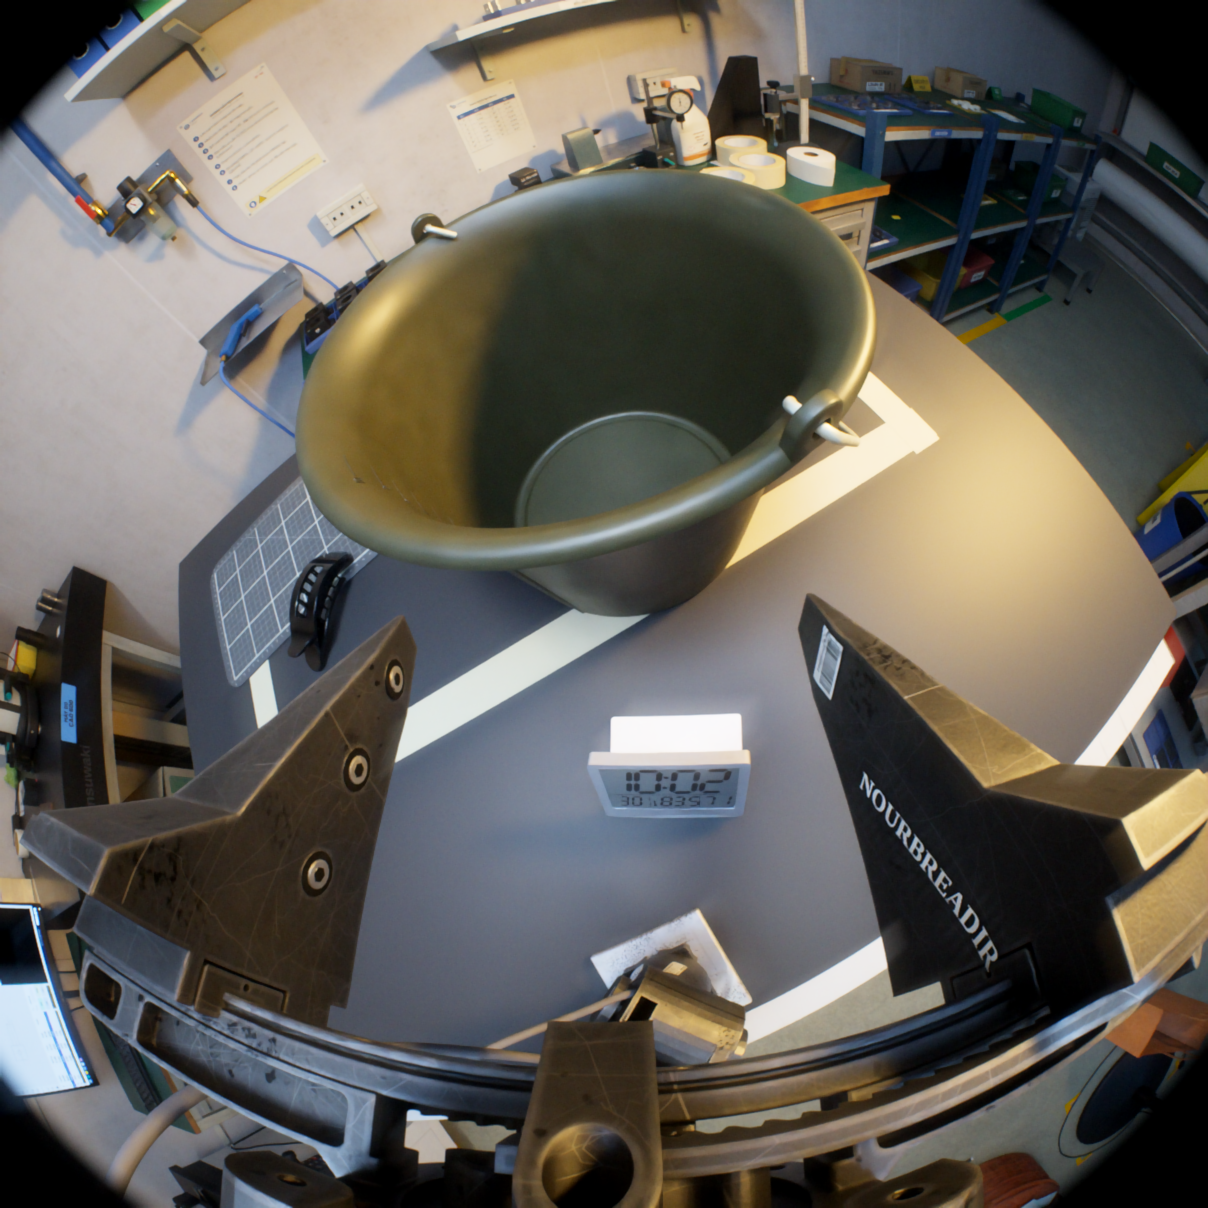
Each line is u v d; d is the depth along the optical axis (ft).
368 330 0.868
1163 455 3.278
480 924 1.103
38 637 2.740
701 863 1.044
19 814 2.268
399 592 1.497
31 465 2.047
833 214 2.307
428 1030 1.010
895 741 0.211
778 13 1.672
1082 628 0.936
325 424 0.750
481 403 1.234
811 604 0.301
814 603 0.296
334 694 0.242
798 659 1.148
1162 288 3.487
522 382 1.295
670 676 1.214
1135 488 3.360
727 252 0.834
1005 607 1.032
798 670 1.140
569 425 1.508
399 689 0.305
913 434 1.257
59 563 2.865
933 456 1.220
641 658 1.246
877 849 0.226
